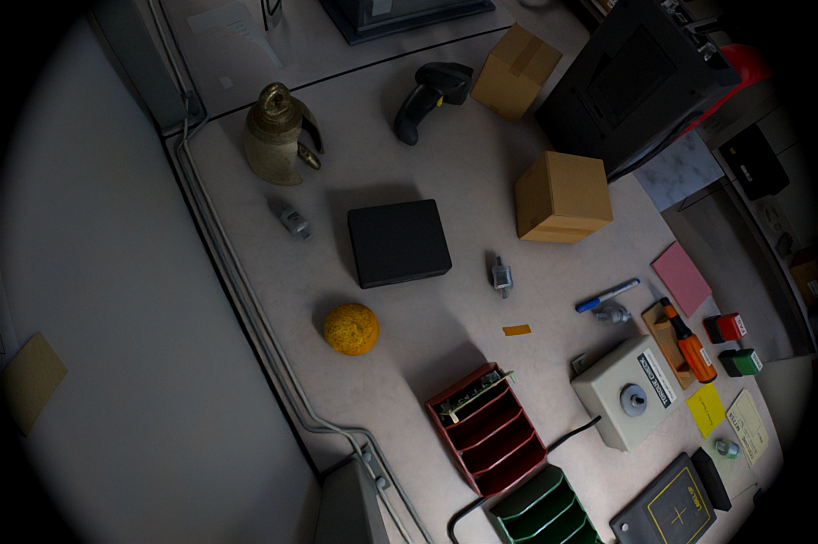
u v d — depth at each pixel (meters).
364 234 0.521
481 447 0.504
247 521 0.206
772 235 1.694
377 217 0.531
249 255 0.524
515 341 0.557
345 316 0.489
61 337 0.127
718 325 0.592
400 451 0.489
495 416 0.514
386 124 0.621
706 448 0.564
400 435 0.494
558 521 0.481
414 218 0.541
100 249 0.196
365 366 0.511
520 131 0.666
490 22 0.735
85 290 0.161
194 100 0.569
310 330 0.511
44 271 0.133
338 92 0.623
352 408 0.493
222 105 0.580
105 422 0.130
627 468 0.533
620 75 0.493
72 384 0.121
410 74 0.659
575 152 0.631
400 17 0.670
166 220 0.380
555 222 0.532
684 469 0.535
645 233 0.655
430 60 0.676
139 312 0.212
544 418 0.533
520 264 0.593
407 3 0.683
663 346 0.590
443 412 0.464
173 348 0.238
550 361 0.558
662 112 0.458
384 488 0.468
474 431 0.501
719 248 1.846
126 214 0.264
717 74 0.380
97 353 0.148
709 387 0.595
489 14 0.741
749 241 1.910
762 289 1.837
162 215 0.372
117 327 0.177
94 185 0.224
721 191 1.967
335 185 0.575
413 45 0.680
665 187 0.862
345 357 0.509
